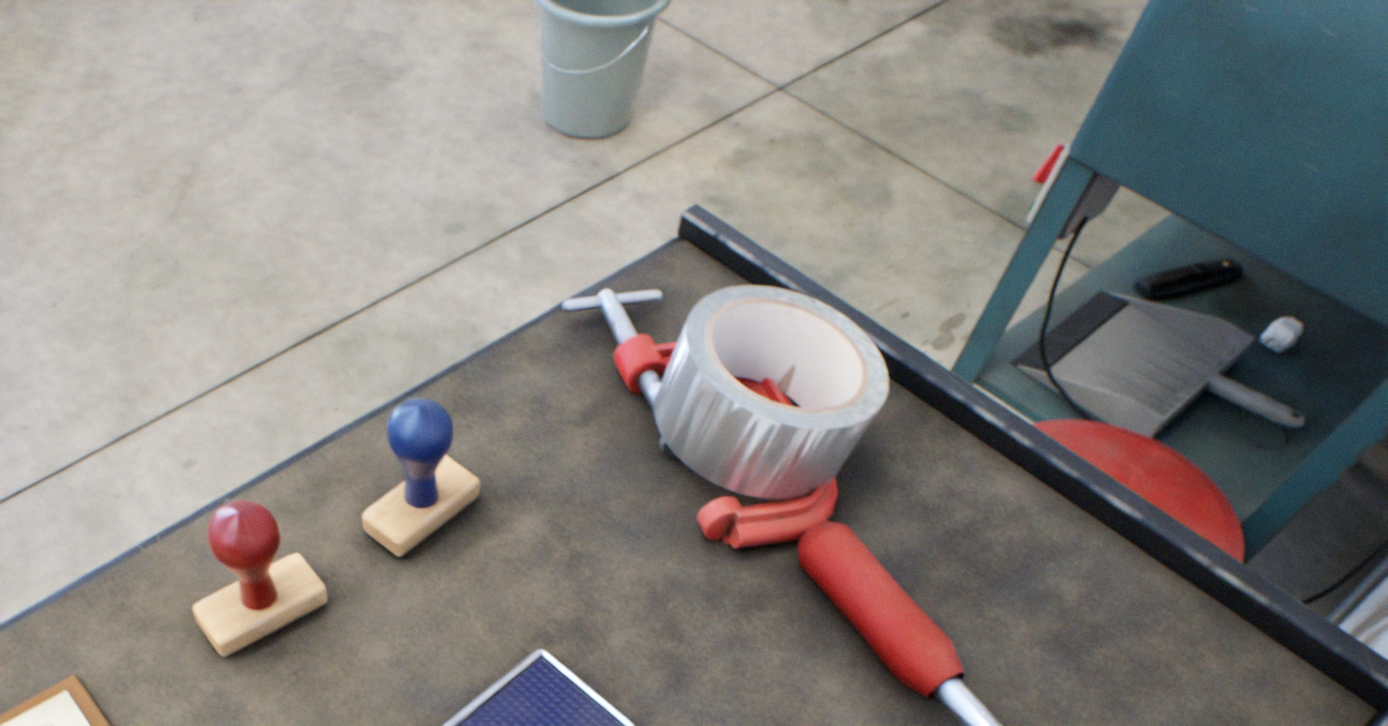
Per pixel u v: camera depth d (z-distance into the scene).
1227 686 0.501
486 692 0.483
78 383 1.950
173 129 2.347
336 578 0.530
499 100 2.408
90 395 1.934
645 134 2.344
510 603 0.523
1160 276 1.596
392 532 0.524
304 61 2.484
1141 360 1.531
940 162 2.297
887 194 2.240
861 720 0.491
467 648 0.510
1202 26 1.085
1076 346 1.544
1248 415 1.481
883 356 0.600
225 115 2.375
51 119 2.365
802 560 0.519
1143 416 1.431
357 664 0.505
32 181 2.252
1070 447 1.292
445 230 2.175
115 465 1.849
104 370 1.967
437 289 2.084
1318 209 1.095
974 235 2.173
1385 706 0.492
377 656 0.507
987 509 0.555
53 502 1.807
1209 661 0.508
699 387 0.507
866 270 2.117
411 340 2.010
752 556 0.538
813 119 2.375
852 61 2.493
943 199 2.232
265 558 0.461
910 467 0.569
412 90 2.426
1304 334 1.566
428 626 0.516
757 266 0.634
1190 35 1.096
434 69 2.470
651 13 2.094
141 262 2.121
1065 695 0.498
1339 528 1.789
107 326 2.027
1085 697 0.497
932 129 2.358
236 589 0.506
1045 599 0.526
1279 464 1.437
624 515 0.552
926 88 2.438
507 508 0.554
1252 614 0.517
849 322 0.541
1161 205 1.206
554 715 0.478
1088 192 1.291
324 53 2.502
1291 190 1.104
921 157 2.306
